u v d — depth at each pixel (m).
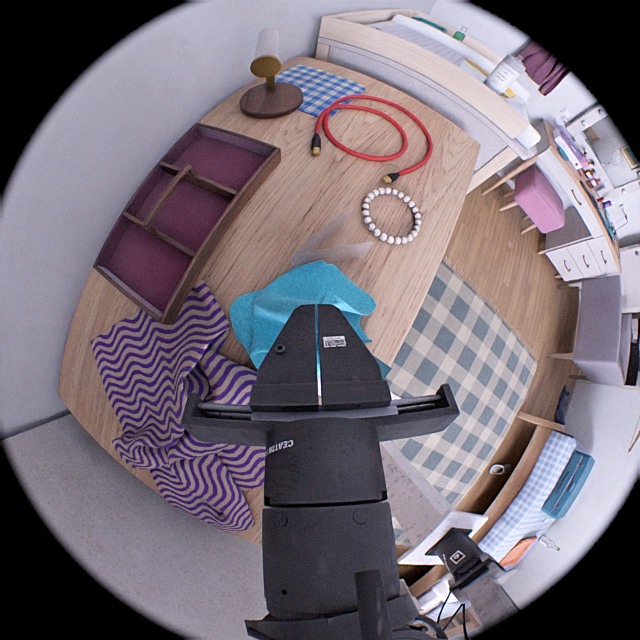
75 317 0.239
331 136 0.297
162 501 0.285
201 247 0.210
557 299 1.438
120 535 0.146
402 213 0.313
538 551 0.681
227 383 0.235
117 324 0.249
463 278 1.278
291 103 0.283
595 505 0.479
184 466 0.234
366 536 0.060
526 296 1.363
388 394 0.113
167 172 0.223
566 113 0.450
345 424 0.094
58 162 0.095
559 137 0.562
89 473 0.202
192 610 0.092
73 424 0.255
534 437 1.074
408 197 0.304
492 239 1.332
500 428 1.289
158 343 0.255
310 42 0.302
